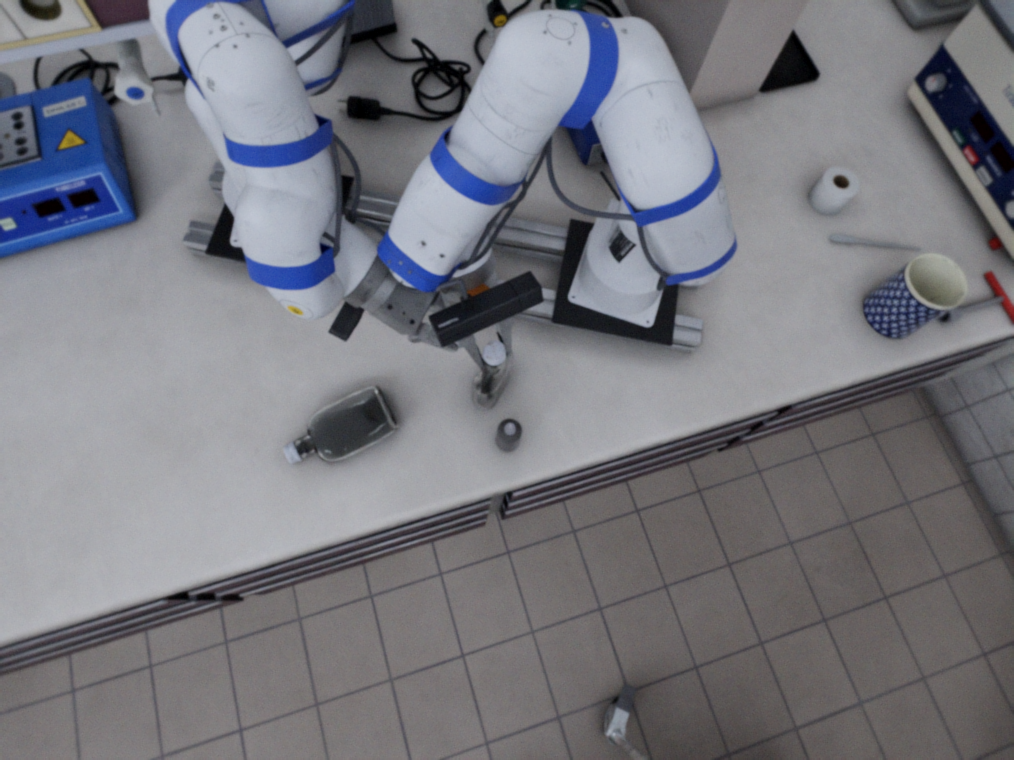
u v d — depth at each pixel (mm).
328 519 881
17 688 1584
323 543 875
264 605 1674
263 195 587
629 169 517
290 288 636
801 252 1057
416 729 1591
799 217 1080
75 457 895
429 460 914
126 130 1083
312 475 900
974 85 1023
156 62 1135
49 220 971
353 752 1568
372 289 724
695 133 504
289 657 1634
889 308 961
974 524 1823
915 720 1644
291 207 592
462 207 575
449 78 1139
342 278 700
